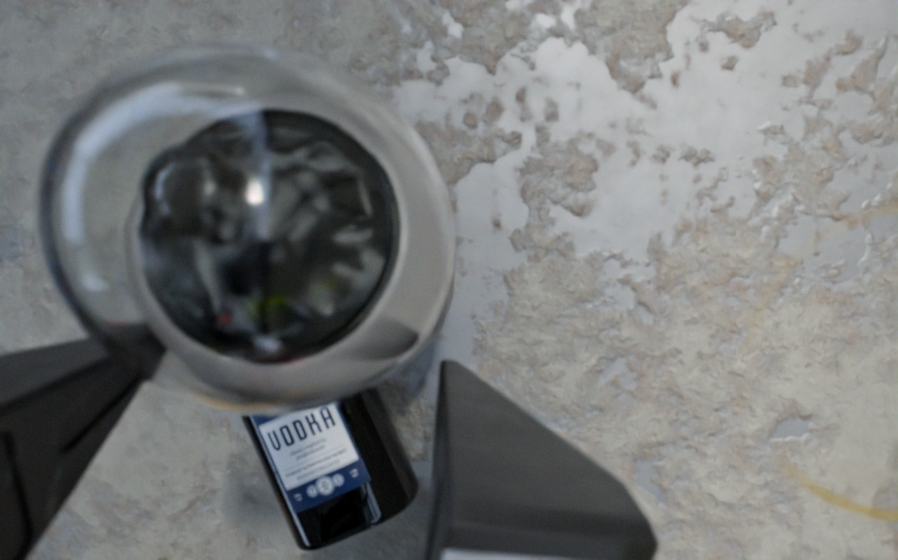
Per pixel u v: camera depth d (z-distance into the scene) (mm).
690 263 263
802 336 264
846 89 252
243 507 287
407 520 283
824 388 266
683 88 256
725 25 252
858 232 258
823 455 269
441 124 263
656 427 272
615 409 272
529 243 266
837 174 256
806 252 260
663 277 265
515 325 271
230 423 283
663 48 255
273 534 288
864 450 267
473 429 83
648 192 261
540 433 85
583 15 255
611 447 274
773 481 271
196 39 265
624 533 61
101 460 289
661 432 272
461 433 81
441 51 260
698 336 266
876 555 272
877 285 260
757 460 271
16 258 281
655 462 273
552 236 266
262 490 286
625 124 259
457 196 266
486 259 268
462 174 265
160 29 266
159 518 290
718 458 272
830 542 273
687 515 275
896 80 251
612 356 270
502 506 63
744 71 254
